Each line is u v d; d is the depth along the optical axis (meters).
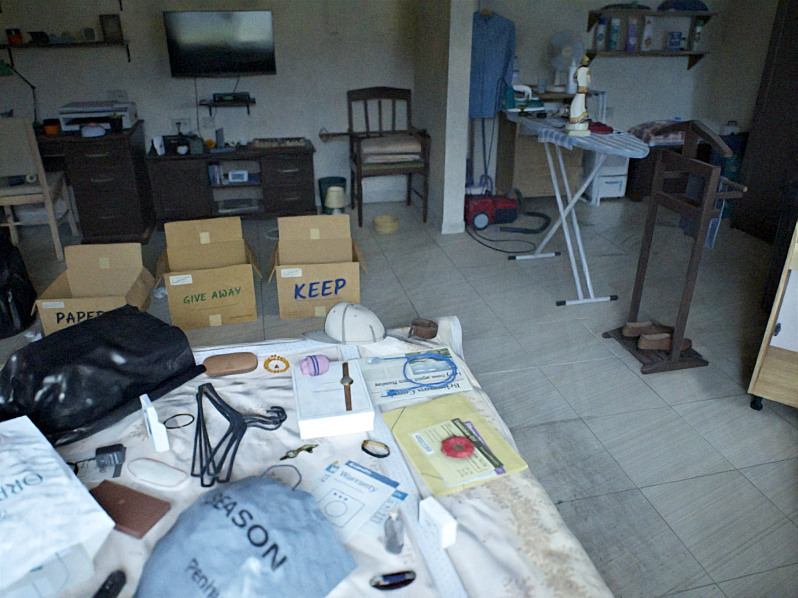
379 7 4.543
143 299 3.094
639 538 1.874
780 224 3.135
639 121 5.410
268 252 4.090
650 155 5.035
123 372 1.589
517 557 1.201
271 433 1.555
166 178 4.317
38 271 3.788
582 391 2.610
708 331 3.099
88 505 1.171
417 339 1.977
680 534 1.887
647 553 1.820
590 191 5.128
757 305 3.376
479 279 3.690
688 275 2.560
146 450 1.490
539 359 2.848
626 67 5.172
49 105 4.315
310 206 4.634
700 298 3.457
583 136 3.082
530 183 4.971
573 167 4.989
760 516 1.950
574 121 3.078
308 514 1.188
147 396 1.614
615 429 2.370
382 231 4.415
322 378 1.681
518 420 2.423
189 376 1.710
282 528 1.133
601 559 1.802
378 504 1.326
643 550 1.831
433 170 4.527
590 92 4.774
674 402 2.533
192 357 1.743
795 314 2.633
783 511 1.969
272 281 3.656
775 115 4.048
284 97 4.660
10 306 2.965
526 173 4.918
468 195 4.555
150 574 1.083
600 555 1.816
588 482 2.102
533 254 3.999
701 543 1.853
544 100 5.104
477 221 4.463
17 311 2.991
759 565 1.774
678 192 5.247
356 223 4.646
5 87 4.203
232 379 1.781
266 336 3.040
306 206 4.627
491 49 4.480
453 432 1.535
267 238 4.340
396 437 1.541
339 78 4.692
